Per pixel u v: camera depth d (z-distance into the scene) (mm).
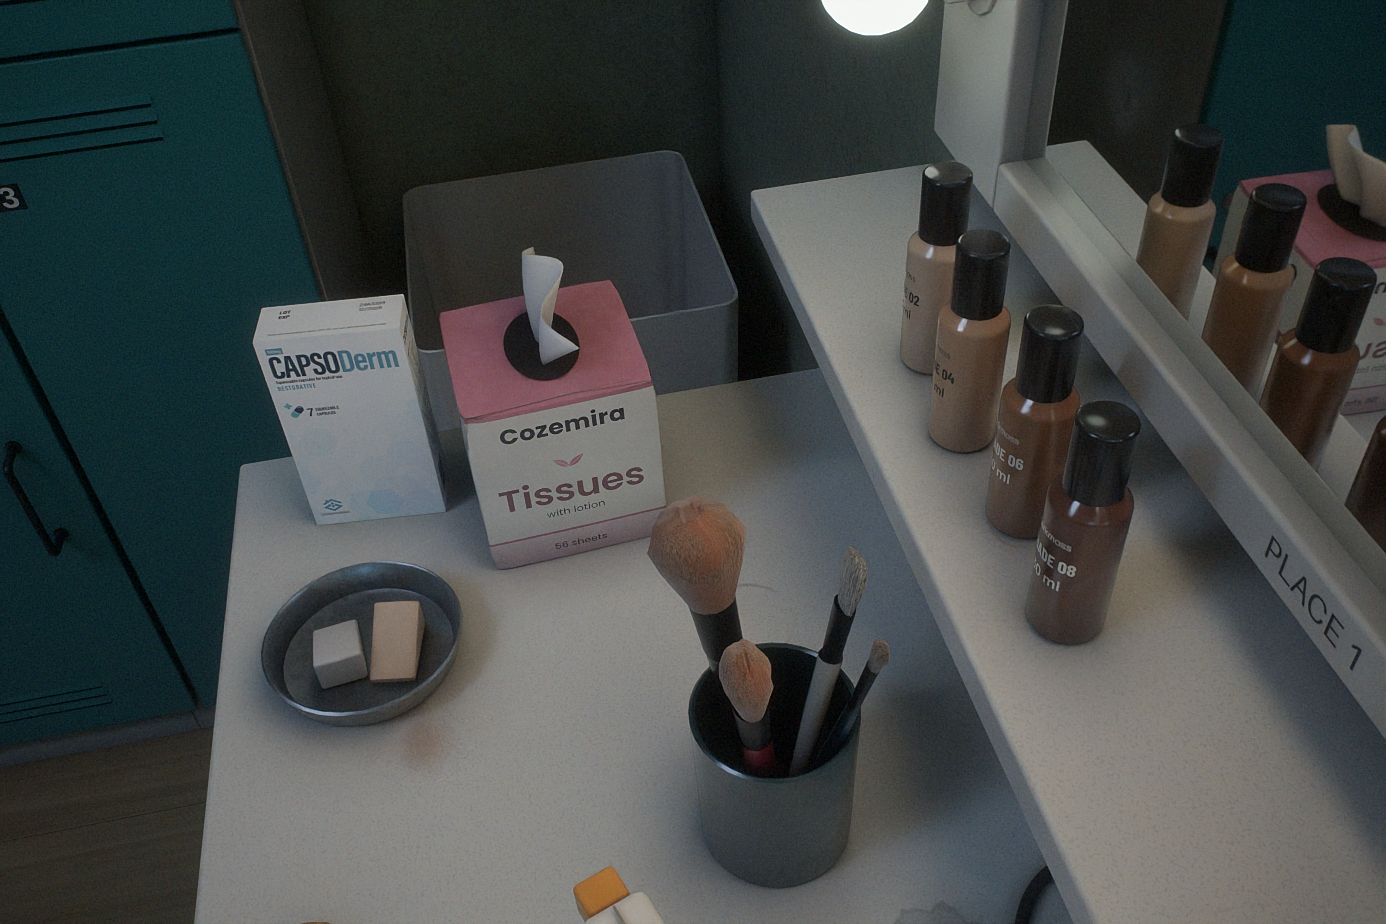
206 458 1367
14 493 1348
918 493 599
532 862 638
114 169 1137
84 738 1645
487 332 767
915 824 642
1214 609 537
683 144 1734
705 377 1432
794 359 1495
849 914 608
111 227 1173
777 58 1320
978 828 638
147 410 1312
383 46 1566
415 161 1674
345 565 801
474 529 819
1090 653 523
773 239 773
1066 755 487
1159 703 503
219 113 1123
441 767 684
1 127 1094
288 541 820
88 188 1144
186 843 1550
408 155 1666
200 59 1089
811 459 851
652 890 623
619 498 774
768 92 1389
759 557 786
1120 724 496
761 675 494
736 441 868
